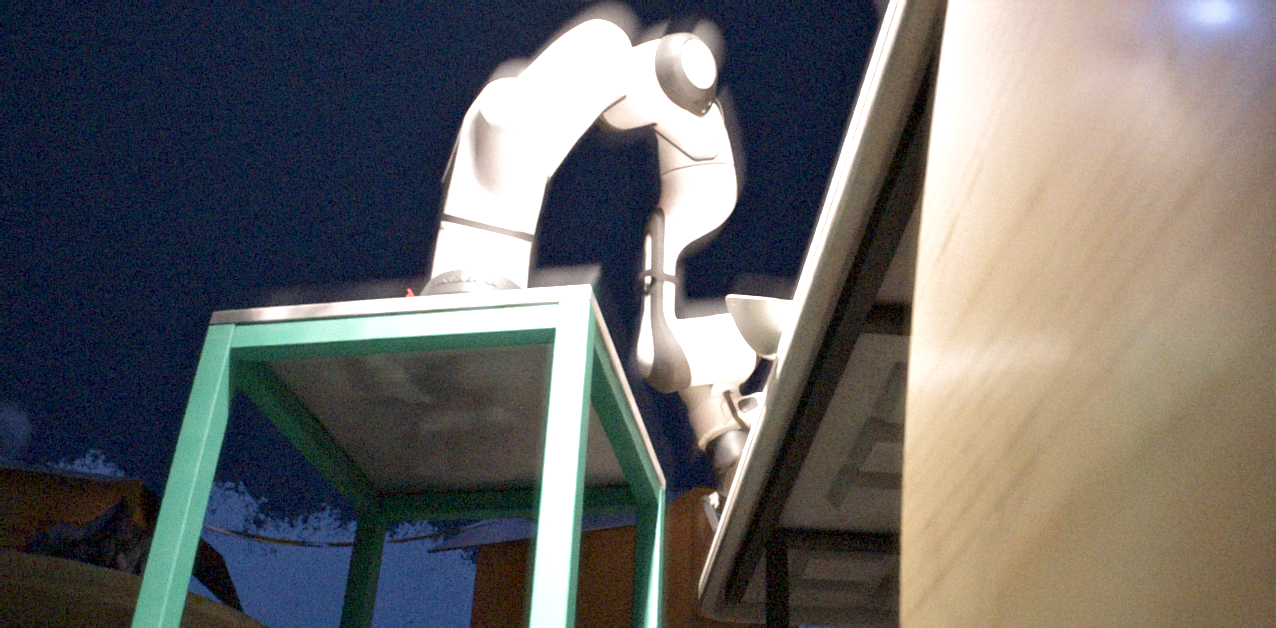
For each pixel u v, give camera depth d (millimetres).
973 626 252
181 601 952
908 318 1003
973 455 282
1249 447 145
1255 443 144
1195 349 168
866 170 821
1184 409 168
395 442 1280
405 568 33517
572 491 924
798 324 1010
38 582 1359
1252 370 149
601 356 1066
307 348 1058
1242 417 149
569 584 886
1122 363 196
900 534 1459
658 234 1629
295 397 1198
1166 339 179
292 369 1148
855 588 1581
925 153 804
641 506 1335
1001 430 262
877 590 1632
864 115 799
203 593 33155
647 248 1651
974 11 383
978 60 363
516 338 1031
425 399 1192
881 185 875
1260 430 143
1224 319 160
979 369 293
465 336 1031
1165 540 165
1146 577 169
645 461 1260
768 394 1149
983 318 298
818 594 1593
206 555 2597
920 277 394
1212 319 164
